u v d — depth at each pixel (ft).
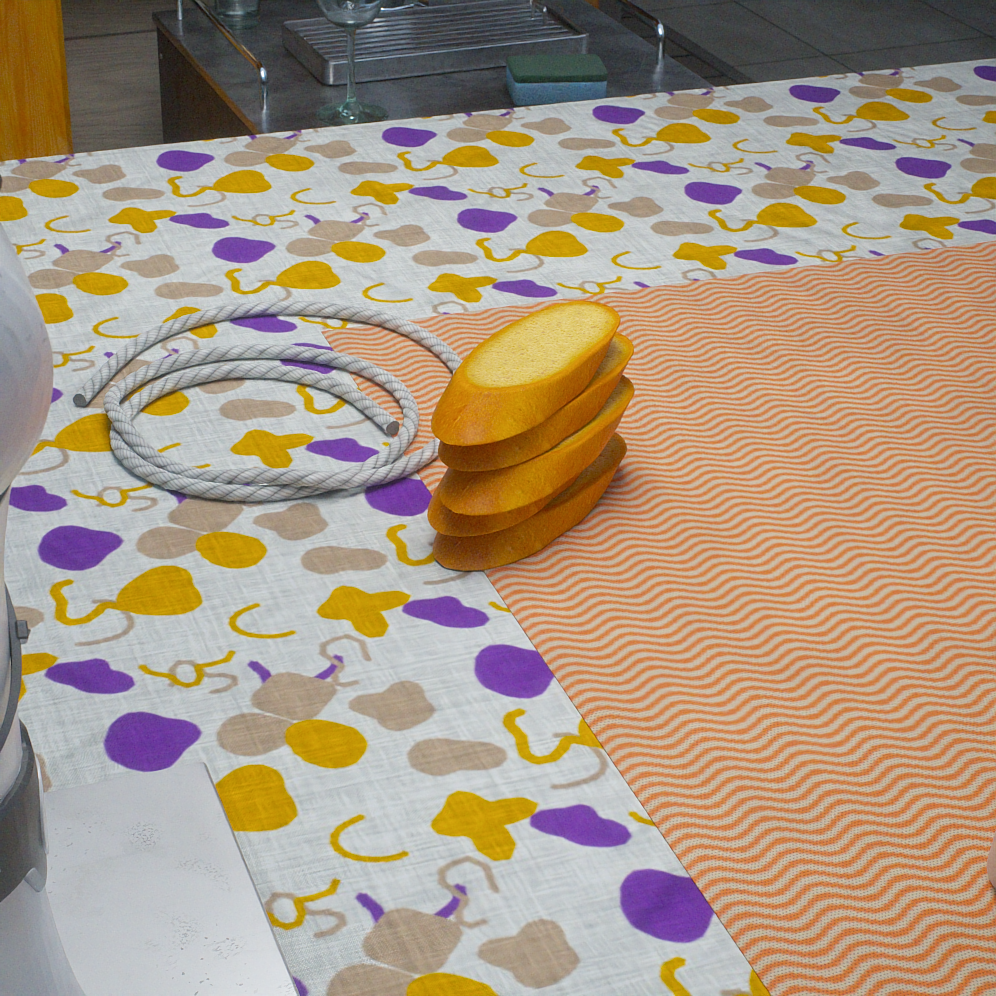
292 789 3.207
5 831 2.336
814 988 2.847
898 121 5.885
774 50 16.058
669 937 2.935
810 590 3.727
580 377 3.759
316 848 3.086
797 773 3.263
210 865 2.959
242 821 3.137
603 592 3.707
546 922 2.956
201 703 3.396
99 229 5.092
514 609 3.653
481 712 3.391
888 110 5.963
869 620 3.646
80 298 4.743
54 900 2.888
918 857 3.092
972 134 5.805
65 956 2.610
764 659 3.534
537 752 3.301
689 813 3.171
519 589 3.709
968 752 3.319
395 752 3.293
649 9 16.916
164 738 3.312
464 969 2.870
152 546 3.816
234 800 3.180
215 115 7.119
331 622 3.611
